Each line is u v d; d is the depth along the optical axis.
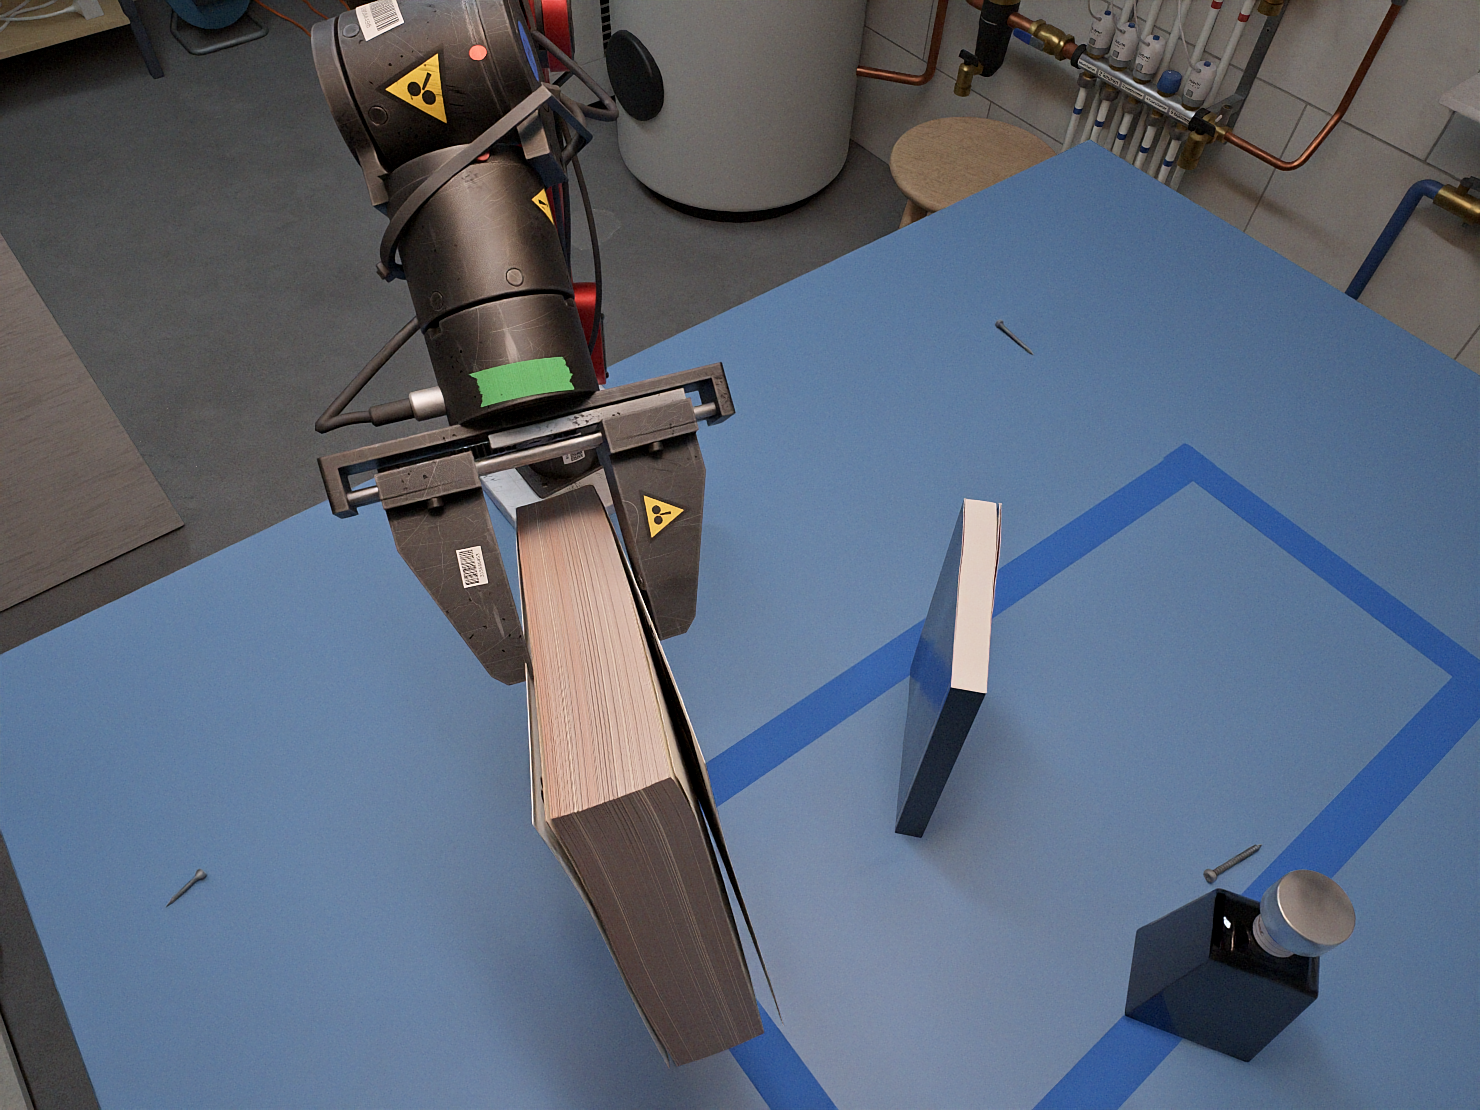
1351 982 0.696
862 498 0.938
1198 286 1.133
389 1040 0.658
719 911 0.401
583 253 2.453
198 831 0.736
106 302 2.303
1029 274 1.138
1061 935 0.709
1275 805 0.771
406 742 0.782
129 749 0.772
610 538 0.413
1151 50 1.838
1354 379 1.051
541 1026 0.665
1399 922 0.721
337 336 2.258
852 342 1.063
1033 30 2.011
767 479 0.949
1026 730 0.802
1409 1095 0.655
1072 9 2.070
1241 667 0.842
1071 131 2.067
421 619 0.848
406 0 0.360
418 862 0.727
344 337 2.256
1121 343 1.074
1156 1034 0.672
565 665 0.371
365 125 0.367
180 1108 0.632
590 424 0.383
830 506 0.932
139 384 2.154
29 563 1.776
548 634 0.382
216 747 0.775
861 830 0.750
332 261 2.410
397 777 0.765
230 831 0.737
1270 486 0.961
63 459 1.691
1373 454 0.989
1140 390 1.033
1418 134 1.687
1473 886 0.738
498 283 0.359
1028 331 1.081
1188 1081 0.656
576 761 0.341
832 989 0.684
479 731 0.789
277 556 0.882
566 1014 0.670
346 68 0.356
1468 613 0.880
